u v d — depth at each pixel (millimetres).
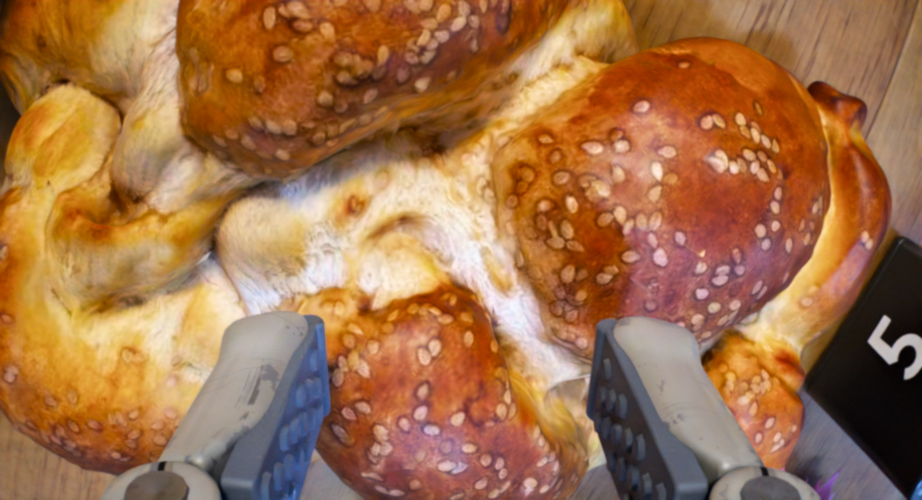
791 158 114
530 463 120
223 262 125
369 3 87
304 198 111
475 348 111
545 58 119
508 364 117
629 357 85
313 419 87
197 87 97
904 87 184
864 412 191
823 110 140
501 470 116
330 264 116
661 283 109
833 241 138
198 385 128
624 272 108
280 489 70
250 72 90
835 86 180
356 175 110
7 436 177
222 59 91
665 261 106
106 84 113
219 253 123
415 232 118
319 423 92
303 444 84
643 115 107
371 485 116
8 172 116
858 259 137
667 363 82
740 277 111
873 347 197
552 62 120
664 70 112
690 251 106
